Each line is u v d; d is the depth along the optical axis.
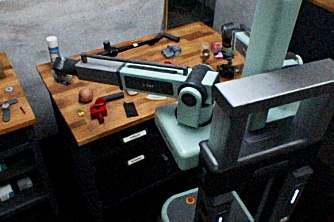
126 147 1.741
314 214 2.197
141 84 1.215
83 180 1.925
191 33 2.285
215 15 3.914
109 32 2.410
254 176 1.155
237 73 1.932
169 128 1.198
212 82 1.106
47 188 1.966
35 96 2.417
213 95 0.971
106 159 1.714
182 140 1.152
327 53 2.854
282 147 1.132
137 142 1.765
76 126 1.567
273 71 1.010
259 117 1.148
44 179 1.911
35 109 2.478
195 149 1.123
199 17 4.363
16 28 2.030
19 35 2.074
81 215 2.155
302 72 1.009
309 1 2.817
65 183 2.341
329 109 1.078
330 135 2.763
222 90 0.932
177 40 2.191
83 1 2.138
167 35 2.202
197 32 2.298
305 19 2.933
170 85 1.164
